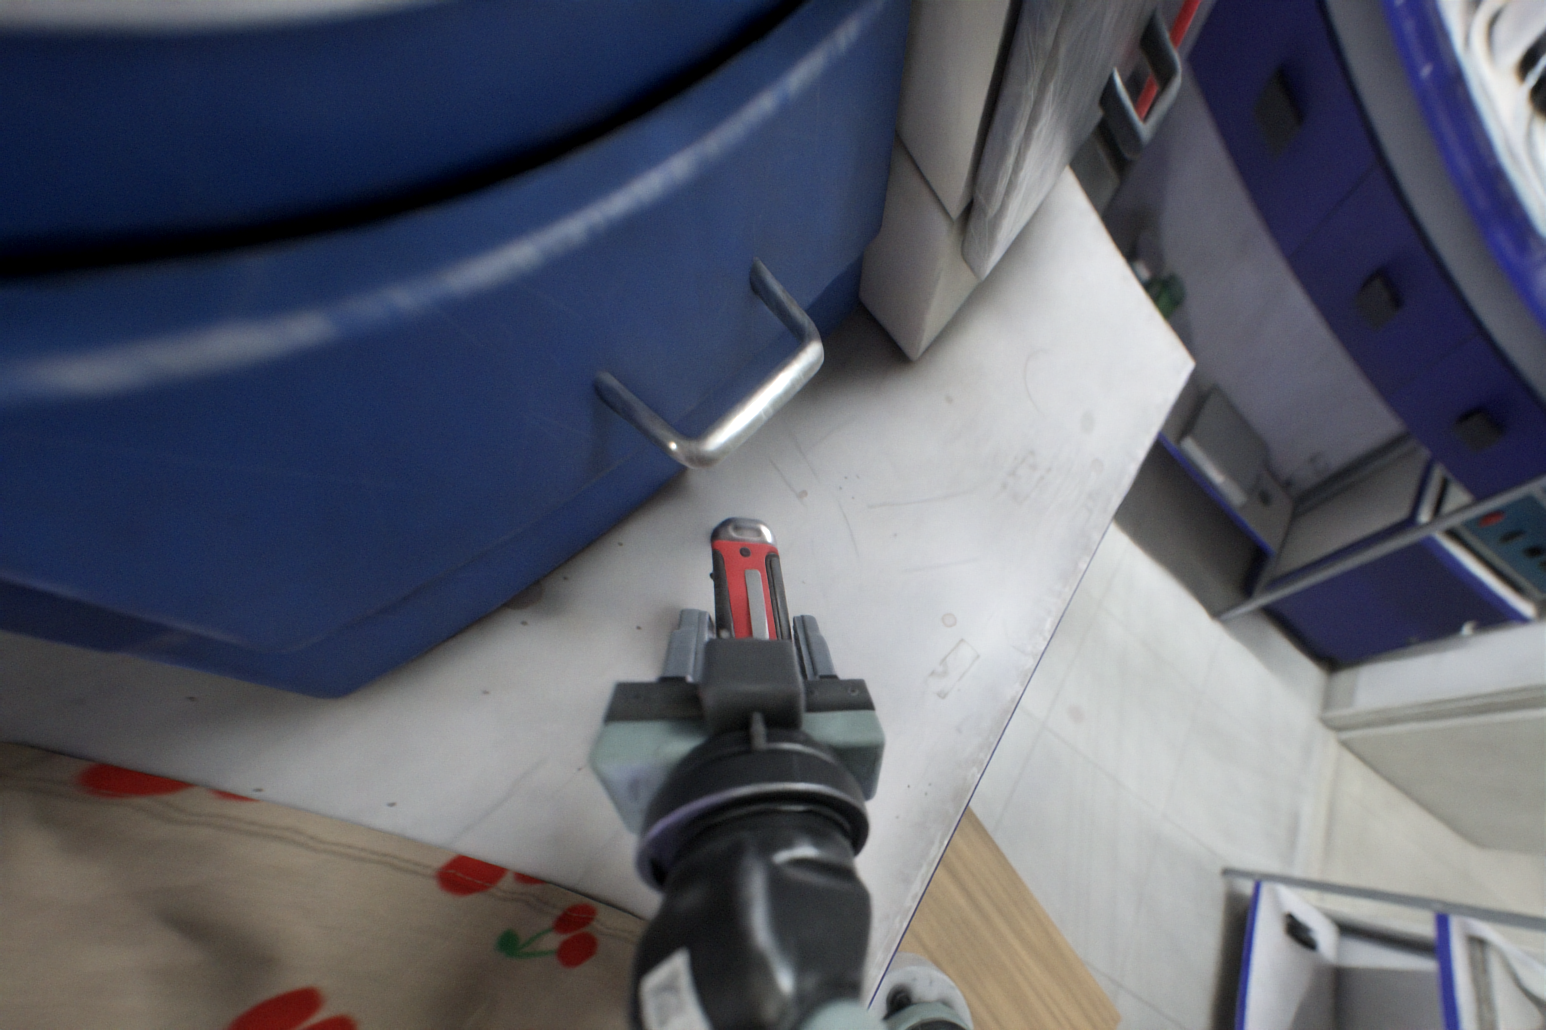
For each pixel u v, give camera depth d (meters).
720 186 0.156
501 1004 0.169
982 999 0.442
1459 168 0.940
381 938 0.163
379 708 0.174
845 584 0.258
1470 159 0.933
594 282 0.136
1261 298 1.540
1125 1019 1.228
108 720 0.158
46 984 0.148
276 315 0.103
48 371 0.093
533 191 0.126
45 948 0.149
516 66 0.122
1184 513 1.836
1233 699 1.733
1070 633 1.447
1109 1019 0.500
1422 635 1.733
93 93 0.094
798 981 0.072
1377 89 0.943
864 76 0.194
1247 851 1.580
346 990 0.160
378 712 0.174
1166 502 1.801
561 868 0.182
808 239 0.201
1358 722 1.847
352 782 0.168
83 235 0.098
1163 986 1.306
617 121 0.189
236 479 0.109
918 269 0.267
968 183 0.241
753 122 0.159
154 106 0.097
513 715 0.186
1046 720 1.332
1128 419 0.406
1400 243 1.023
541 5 0.123
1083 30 0.226
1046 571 0.331
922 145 0.236
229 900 0.156
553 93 0.129
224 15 0.097
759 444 0.253
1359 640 1.826
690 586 0.222
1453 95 0.906
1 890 0.149
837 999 0.078
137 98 0.096
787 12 0.218
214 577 0.115
